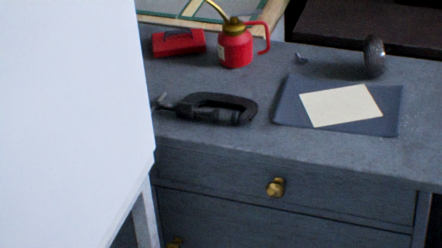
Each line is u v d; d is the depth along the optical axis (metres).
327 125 1.277
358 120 1.283
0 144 0.785
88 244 1.031
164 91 1.387
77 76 0.931
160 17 1.610
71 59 0.909
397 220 1.247
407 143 1.228
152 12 1.623
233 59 1.420
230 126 1.291
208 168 1.319
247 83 1.392
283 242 1.372
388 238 1.278
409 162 1.190
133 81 1.103
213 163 1.308
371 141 1.237
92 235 1.039
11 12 0.771
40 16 0.827
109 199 1.078
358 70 1.405
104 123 1.026
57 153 0.908
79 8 0.911
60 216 0.939
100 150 1.026
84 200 0.999
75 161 0.958
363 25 1.496
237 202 1.348
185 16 1.605
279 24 2.601
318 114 1.300
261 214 1.346
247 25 1.556
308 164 1.212
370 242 1.298
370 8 1.549
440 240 2.064
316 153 1.221
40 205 0.886
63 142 0.919
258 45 1.496
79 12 0.912
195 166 1.327
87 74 0.956
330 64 1.427
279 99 1.332
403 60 1.424
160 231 1.470
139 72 1.120
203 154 1.303
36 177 0.867
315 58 1.447
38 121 0.854
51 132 0.887
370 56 1.346
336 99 1.332
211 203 1.372
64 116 0.912
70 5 0.888
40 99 0.852
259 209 1.340
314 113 1.303
